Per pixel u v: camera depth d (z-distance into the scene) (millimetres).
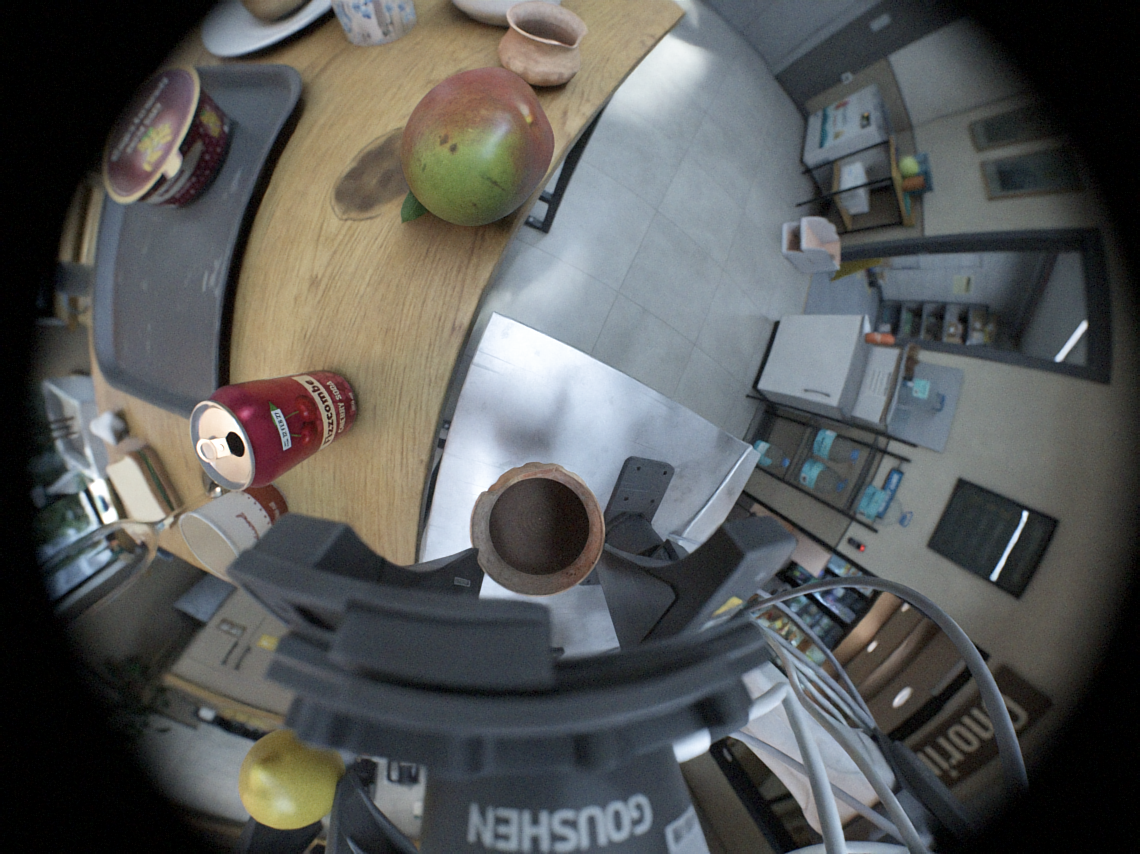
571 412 222
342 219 109
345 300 136
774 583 3348
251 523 101
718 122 872
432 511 203
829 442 1113
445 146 61
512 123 63
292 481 154
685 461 293
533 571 148
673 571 62
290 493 155
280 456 78
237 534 83
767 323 1549
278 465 78
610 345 1203
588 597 322
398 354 170
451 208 92
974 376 460
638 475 260
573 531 169
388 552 217
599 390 224
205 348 75
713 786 717
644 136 831
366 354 159
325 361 144
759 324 1520
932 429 676
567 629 339
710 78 699
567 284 1032
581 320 1113
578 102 130
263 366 116
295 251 100
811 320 1240
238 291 82
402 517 213
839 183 951
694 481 312
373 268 138
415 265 151
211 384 86
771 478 1645
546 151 96
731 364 1531
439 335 179
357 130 77
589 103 132
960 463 509
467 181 78
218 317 70
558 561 157
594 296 1093
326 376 129
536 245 923
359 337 152
